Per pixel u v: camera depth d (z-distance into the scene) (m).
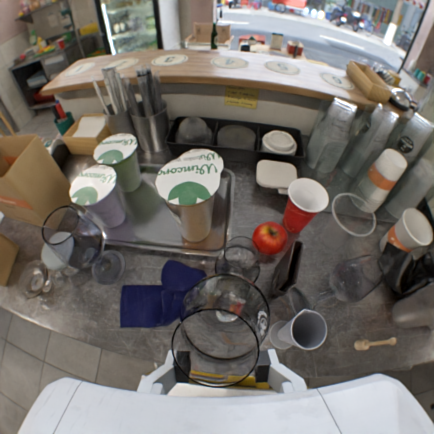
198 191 0.322
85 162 0.580
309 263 0.444
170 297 0.387
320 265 0.442
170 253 0.447
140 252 0.446
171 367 0.123
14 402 0.792
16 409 0.769
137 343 0.355
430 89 0.412
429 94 0.426
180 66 0.533
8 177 0.302
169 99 0.609
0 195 0.358
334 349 0.354
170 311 0.362
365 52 5.035
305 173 0.565
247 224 0.487
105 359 1.051
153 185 0.533
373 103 0.489
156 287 0.408
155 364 0.404
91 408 0.076
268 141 0.554
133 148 0.427
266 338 0.368
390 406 0.069
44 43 1.777
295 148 0.559
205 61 0.555
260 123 0.593
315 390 0.092
